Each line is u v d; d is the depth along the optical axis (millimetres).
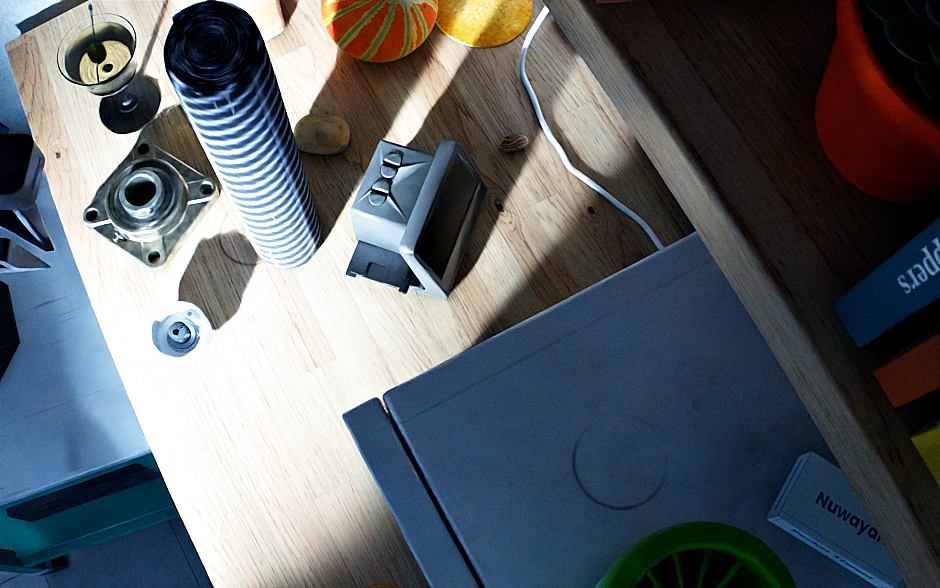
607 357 636
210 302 919
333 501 861
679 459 615
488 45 1023
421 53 1020
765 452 618
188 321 886
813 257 432
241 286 926
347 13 928
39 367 1086
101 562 1686
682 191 469
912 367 380
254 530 849
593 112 1003
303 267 934
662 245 950
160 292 920
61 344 1097
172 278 926
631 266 659
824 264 432
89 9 880
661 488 608
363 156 976
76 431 1063
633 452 615
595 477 609
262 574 836
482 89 1007
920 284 349
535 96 1001
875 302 387
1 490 1034
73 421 1067
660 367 635
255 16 964
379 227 862
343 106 995
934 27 346
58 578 1670
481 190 934
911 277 353
